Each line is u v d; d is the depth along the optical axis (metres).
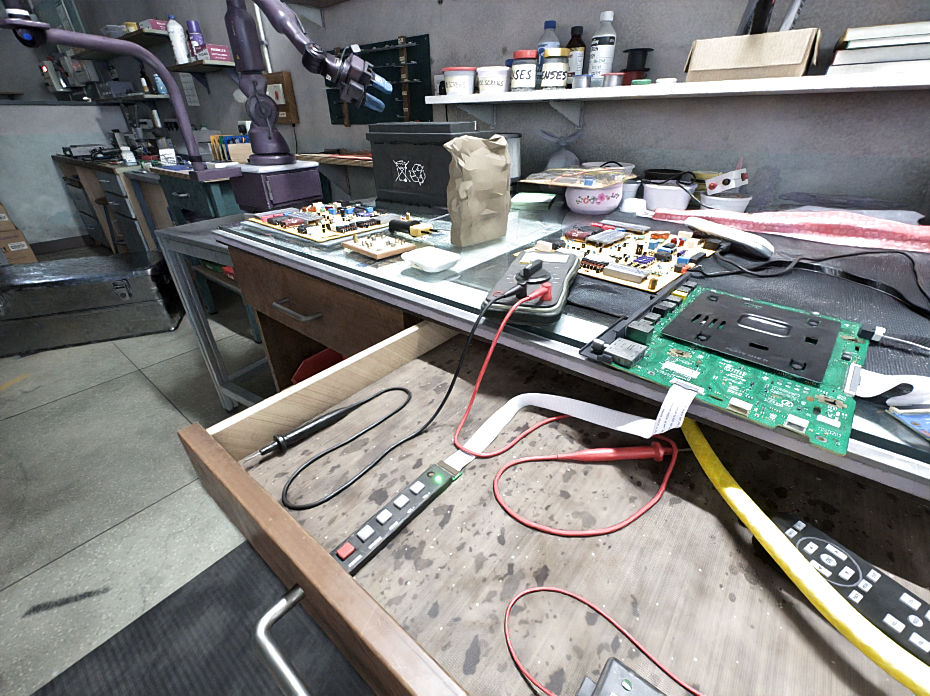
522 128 1.339
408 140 0.909
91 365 1.900
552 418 0.432
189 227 1.263
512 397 0.471
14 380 1.797
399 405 0.461
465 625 0.261
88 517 1.171
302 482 0.365
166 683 0.822
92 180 3.148
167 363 1.907
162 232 1.211
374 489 0.357
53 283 1.902
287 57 1.935
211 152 2.337
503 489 0.355
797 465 0.376
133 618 0.932
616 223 0.781
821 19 0.841
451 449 0.399
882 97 0.831
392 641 0.213
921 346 0.373
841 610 0.234
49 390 1.727
